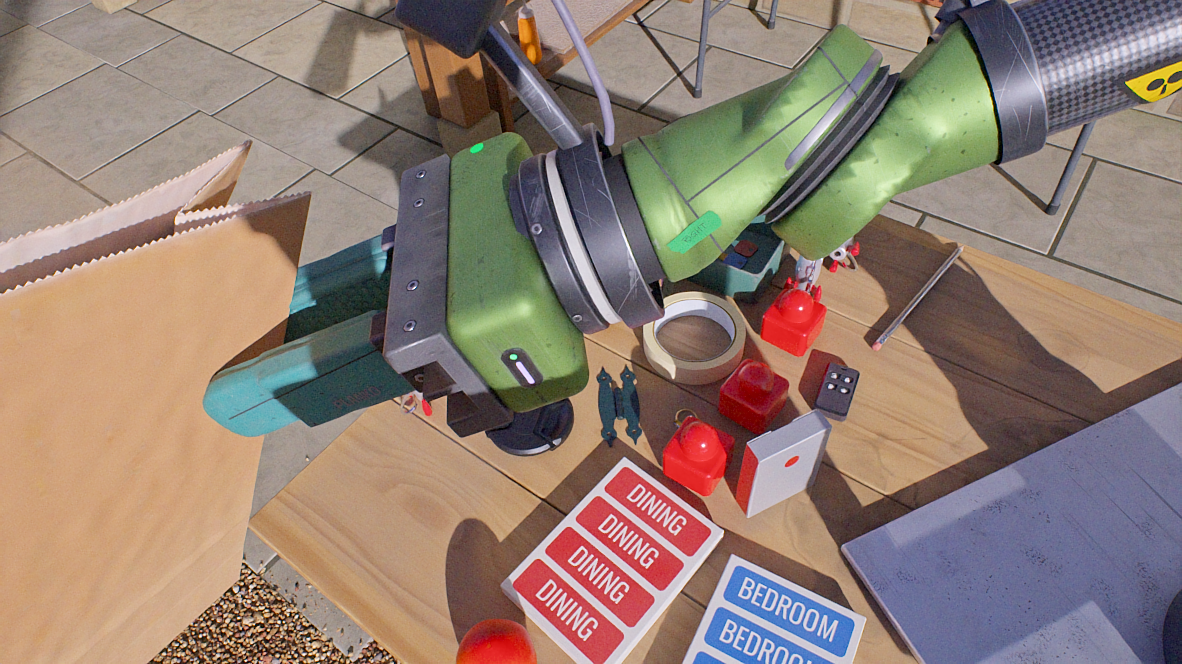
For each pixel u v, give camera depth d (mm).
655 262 234
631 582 559
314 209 2101
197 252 213
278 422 264
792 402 674
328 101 2466
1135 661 506
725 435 611
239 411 256
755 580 554
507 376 226
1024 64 196
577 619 544
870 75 210
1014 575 549
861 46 214
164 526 301
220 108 2483
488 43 206
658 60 2499
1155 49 190
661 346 726
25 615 252
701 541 576
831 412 651
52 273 205
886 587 550
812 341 705
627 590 555
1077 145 1738
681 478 614
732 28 2605
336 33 2772
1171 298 1689
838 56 208
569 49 2307
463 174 259
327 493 644
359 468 658
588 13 2421
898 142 206
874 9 2418
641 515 594
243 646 1319
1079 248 1808
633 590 555
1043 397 660
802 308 674
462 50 200
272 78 2590
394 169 2198
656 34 2613
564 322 228
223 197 246
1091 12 193
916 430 646
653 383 698
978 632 525
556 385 232
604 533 586
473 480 643
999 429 641
